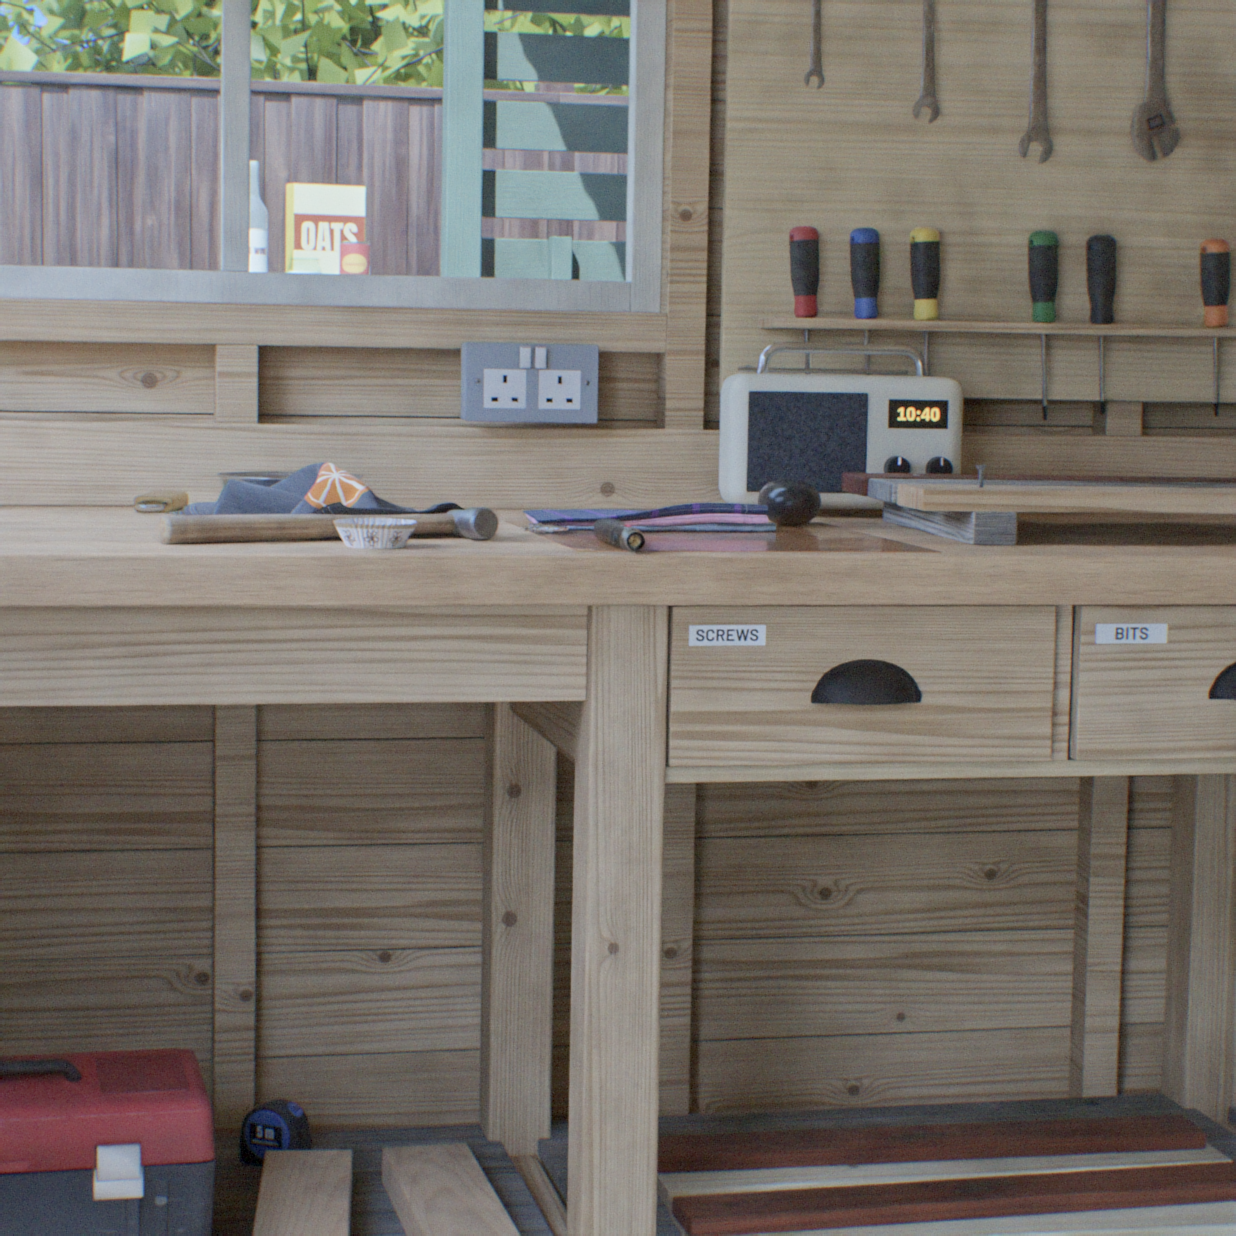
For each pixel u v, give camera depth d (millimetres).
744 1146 2750
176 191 7222
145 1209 2384
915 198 2968
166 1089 2419
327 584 2221
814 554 2328
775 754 2357
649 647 2323
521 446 2892
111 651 2236
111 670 2238
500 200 5206
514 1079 2885
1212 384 3069
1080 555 2379
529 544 2379
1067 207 3008
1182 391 3062
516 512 2841
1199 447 3067
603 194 5249
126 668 2240
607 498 2919
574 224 7472
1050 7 2980
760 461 2818
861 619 2362
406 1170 2654
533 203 5220
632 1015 2354
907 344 2983
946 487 2521
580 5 5201
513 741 2847
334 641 2277
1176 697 2436
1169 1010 3105
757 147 2923
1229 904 3051
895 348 2868
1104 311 2985
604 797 2328
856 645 2364
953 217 2980
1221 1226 2594
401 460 2865
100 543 2291
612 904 2339
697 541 2447
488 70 5175
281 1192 2577
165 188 7215
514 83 29175
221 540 2313
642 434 2921
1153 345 3048
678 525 2569
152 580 2189
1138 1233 2578
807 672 2356
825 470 2829
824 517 2862
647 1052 2360
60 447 2785
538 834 2863
